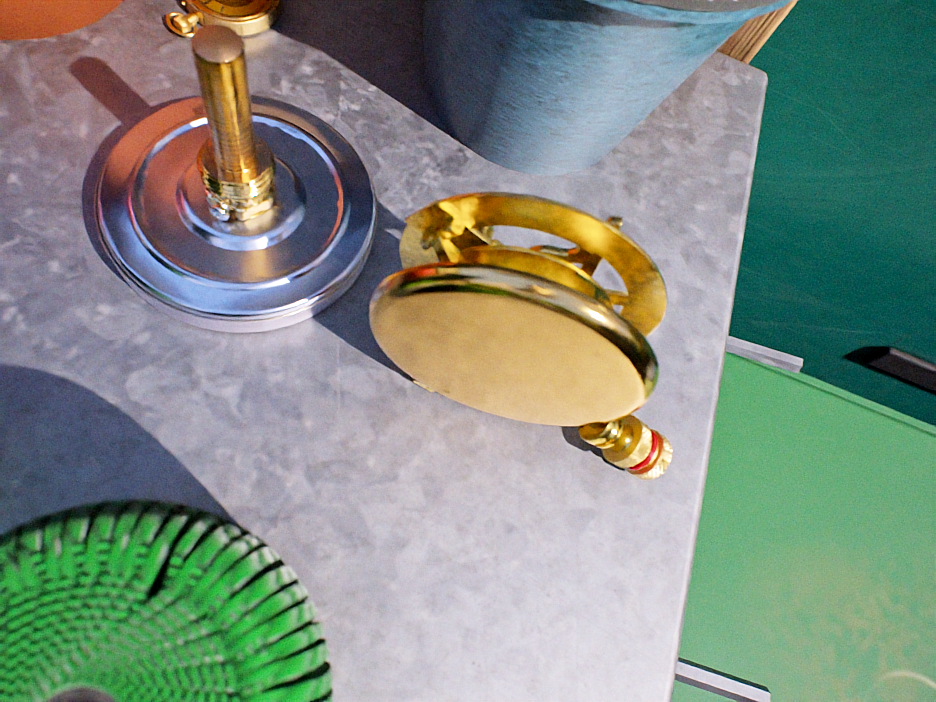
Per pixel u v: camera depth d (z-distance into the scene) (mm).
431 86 236
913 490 489
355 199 207
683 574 198
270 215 196
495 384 178
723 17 158
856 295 536
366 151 230
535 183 241
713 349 231
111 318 189
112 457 175
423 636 176
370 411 196
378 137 233
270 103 214
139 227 187
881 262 496
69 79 215
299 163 208
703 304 237
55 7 209
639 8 152
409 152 234
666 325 230
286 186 201
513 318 143
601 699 180
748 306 592
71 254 193
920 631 448
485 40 187
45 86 212
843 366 628
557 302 135
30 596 99
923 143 400
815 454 482
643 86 192
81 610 100
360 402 196
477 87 207
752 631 422
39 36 217
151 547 110
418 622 177
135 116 215
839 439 491
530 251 154
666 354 226
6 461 170
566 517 197
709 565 432
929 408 646
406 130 237
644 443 190
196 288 185
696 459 213
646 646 188
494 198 149
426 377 188
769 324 606
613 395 163
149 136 200
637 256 153
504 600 184
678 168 259
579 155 231
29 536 104
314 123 215
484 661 177
